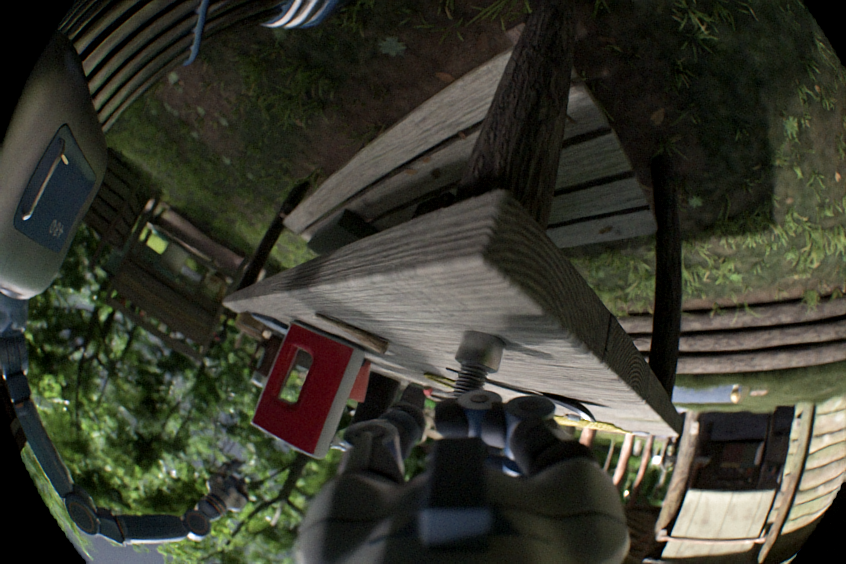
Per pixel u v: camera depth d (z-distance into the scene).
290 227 1.500
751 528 1.144
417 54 0.770
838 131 0.243
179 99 1.159
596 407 0.369
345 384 0.487
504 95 0.247
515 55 0.281
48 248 0.184
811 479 0.819
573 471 0.082
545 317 0.156
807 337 0.745
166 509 5.407
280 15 0.493
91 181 0.252
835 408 0.968
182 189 2.184
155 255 3.928
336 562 0.062
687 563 1.467
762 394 1.125
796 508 0.774
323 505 0.082
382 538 0.064
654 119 0.673
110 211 2.168
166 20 0.223
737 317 1.118
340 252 0.260
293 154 1.389
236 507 0.515
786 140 0.444
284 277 0.388
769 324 0.972
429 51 0.751
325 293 0.268
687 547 1.609
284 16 0.505
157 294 2.707
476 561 0.053
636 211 0.680
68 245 0.249
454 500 0.058
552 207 0.787
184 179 1.977
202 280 4.491
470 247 0.136
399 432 0.150
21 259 0.117
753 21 0.262
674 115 0.629
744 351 1.038
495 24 0.621
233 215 2.351
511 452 0.122
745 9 0.252
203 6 0.266
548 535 0.063
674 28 0.427
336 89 0.965
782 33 0.213
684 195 0.837
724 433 4.880
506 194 0.141
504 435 0.131
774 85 0.355
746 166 0.609
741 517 1.338
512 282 0.138
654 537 2.020
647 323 1.519
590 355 0.187
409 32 0.707
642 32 0.483
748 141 0.543
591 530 0.064
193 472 9.698
